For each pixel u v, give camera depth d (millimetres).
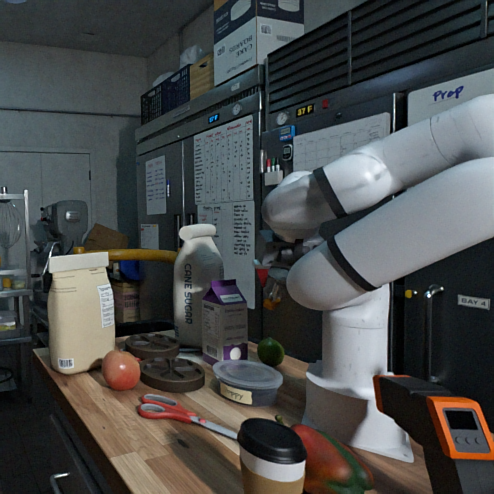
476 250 1169
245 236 2114
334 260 464
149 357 857
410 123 1315
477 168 356
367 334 529
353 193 494
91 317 819
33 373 2975
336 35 1585
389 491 441
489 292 1147
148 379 742
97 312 830
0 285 2388
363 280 441
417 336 1330
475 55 1178
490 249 1139
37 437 2081
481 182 349
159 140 2923
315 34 1675
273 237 671
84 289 821
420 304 1317
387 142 490
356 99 1524
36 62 4298
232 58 2123
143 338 957
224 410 641
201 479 473
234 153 2162
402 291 1373
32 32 4010
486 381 1163
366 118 1430
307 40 1711
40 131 4345
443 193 371
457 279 1218
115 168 4657
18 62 4235
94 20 3813
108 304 852
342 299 472
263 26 1966
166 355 855
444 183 373
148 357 857
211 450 531
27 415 2323
